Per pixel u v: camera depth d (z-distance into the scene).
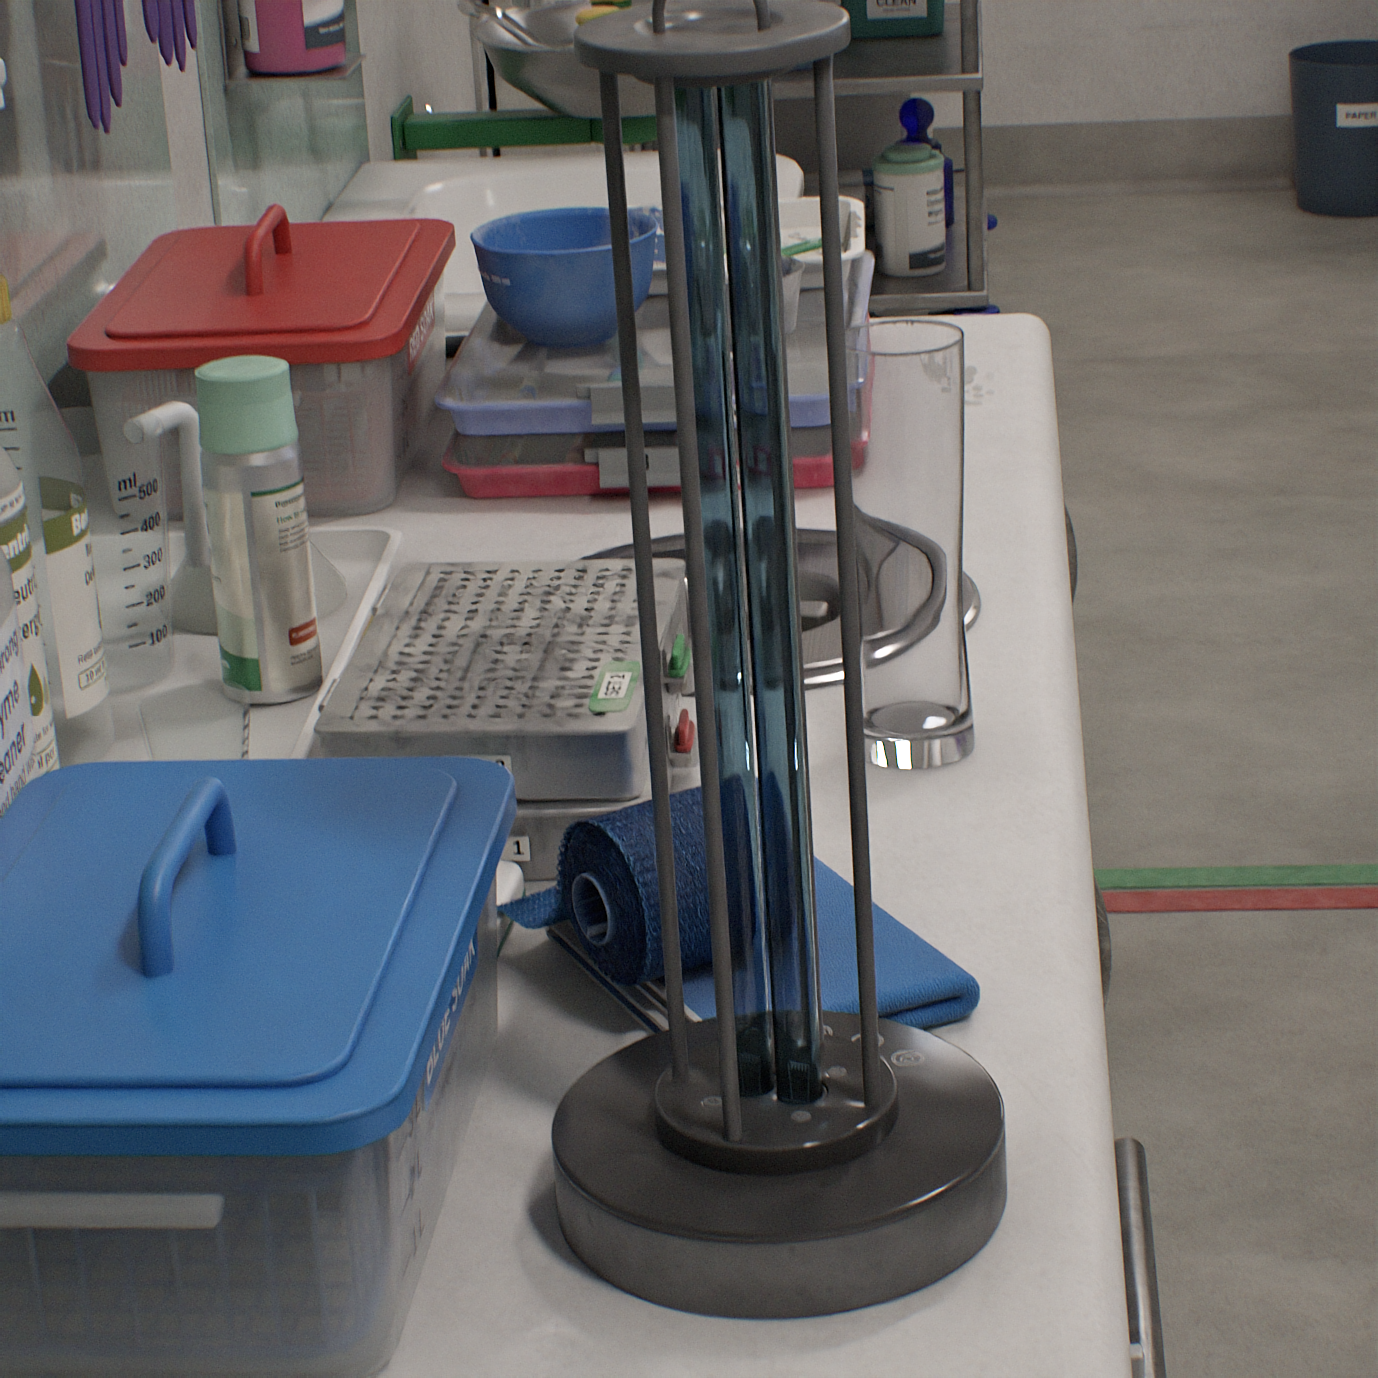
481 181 2.922
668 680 1.529
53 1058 1.091
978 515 1.907
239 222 2.498
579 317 1.963
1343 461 4.813
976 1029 1.322
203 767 1.327
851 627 1.106
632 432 1.113
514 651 1.532
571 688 1.485
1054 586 1.798
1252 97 6.332
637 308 1.990
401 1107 1.072
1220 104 6.342
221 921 1.183
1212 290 5.719
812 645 1.717
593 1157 1.175
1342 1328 2.722
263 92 2.590
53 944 1.173
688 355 1.054
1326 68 6.037
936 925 1.412
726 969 1.133
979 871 1.460
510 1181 1.231
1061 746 1.589
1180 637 4.196
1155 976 3.329
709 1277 1.132
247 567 1.658
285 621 1.671
